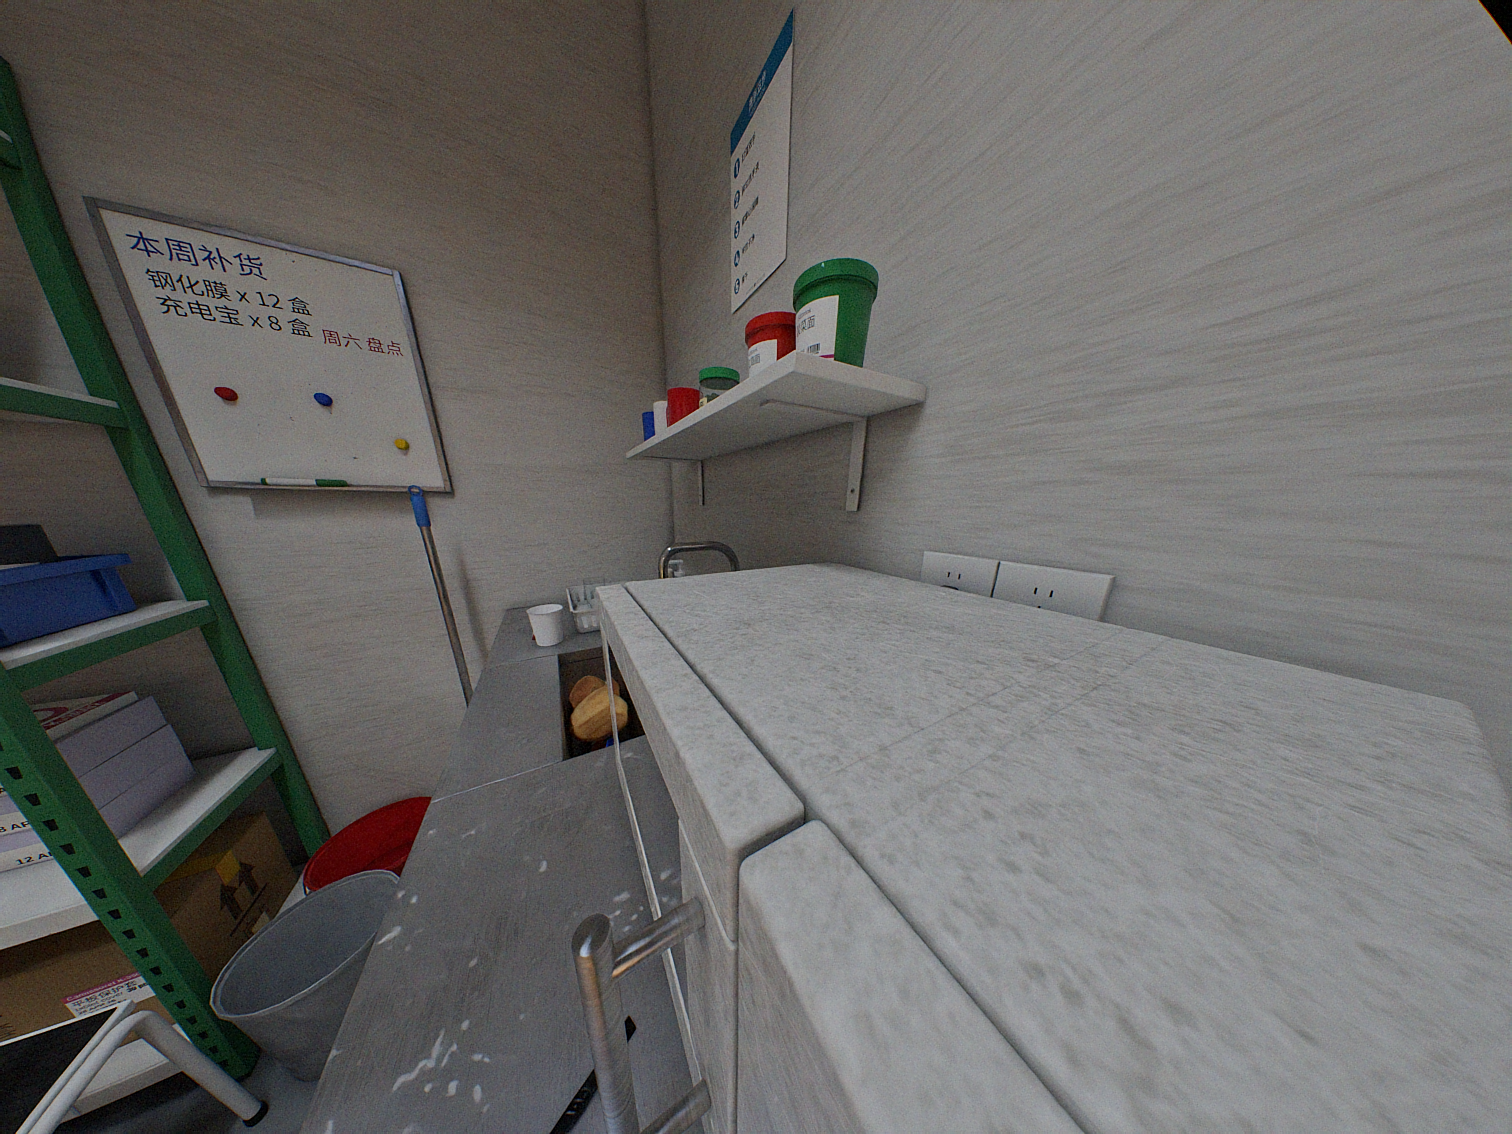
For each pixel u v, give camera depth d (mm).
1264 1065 59
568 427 1113
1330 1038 62
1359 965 72
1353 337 199
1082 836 99
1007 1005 66
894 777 119
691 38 773
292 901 953
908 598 341
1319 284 205
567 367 1074
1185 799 112
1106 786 117
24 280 647
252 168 735
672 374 1151
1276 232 215
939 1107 56
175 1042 585
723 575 439
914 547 455
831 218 505
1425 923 79
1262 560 234
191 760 902
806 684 179
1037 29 295
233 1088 658
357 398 874
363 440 897
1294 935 77
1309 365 211
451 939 292
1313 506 216
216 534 831
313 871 945
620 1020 124
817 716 152
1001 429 353
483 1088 219
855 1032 64
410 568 1013
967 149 350
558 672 736
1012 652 220
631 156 1027
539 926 301
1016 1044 64
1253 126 217
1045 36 292
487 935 295
